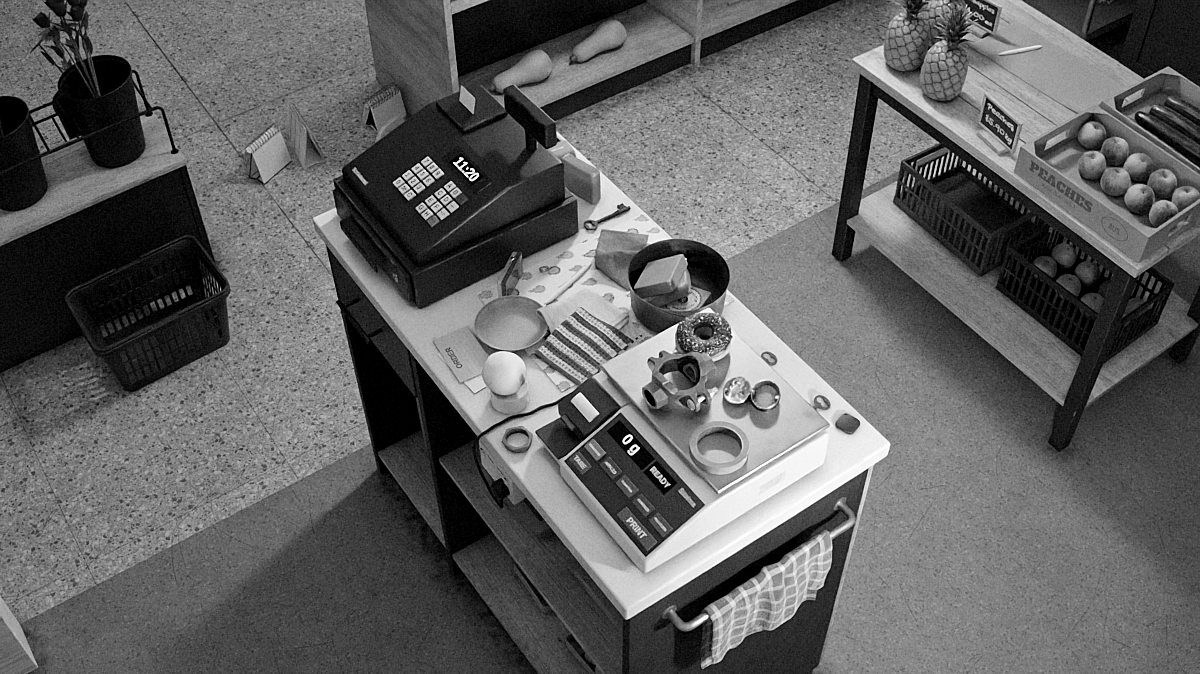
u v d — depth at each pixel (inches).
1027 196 122.36
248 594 125.39
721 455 85.25
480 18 170.73
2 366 145.22
